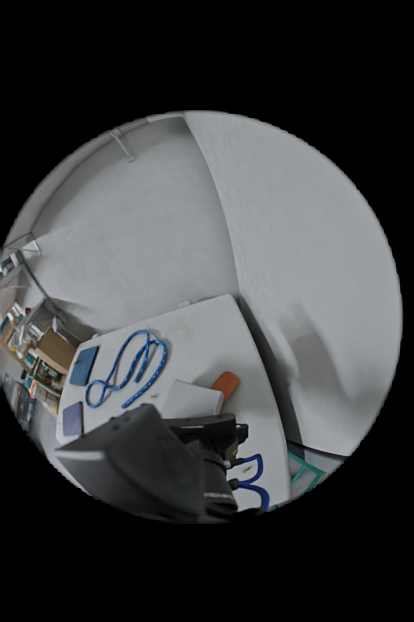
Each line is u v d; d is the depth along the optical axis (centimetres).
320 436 6.7
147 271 44.3
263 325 30.8
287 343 19.2
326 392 8.3
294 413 16.5
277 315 21.2
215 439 10.6
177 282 49.1
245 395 20.6
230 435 10.8
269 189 8.5
